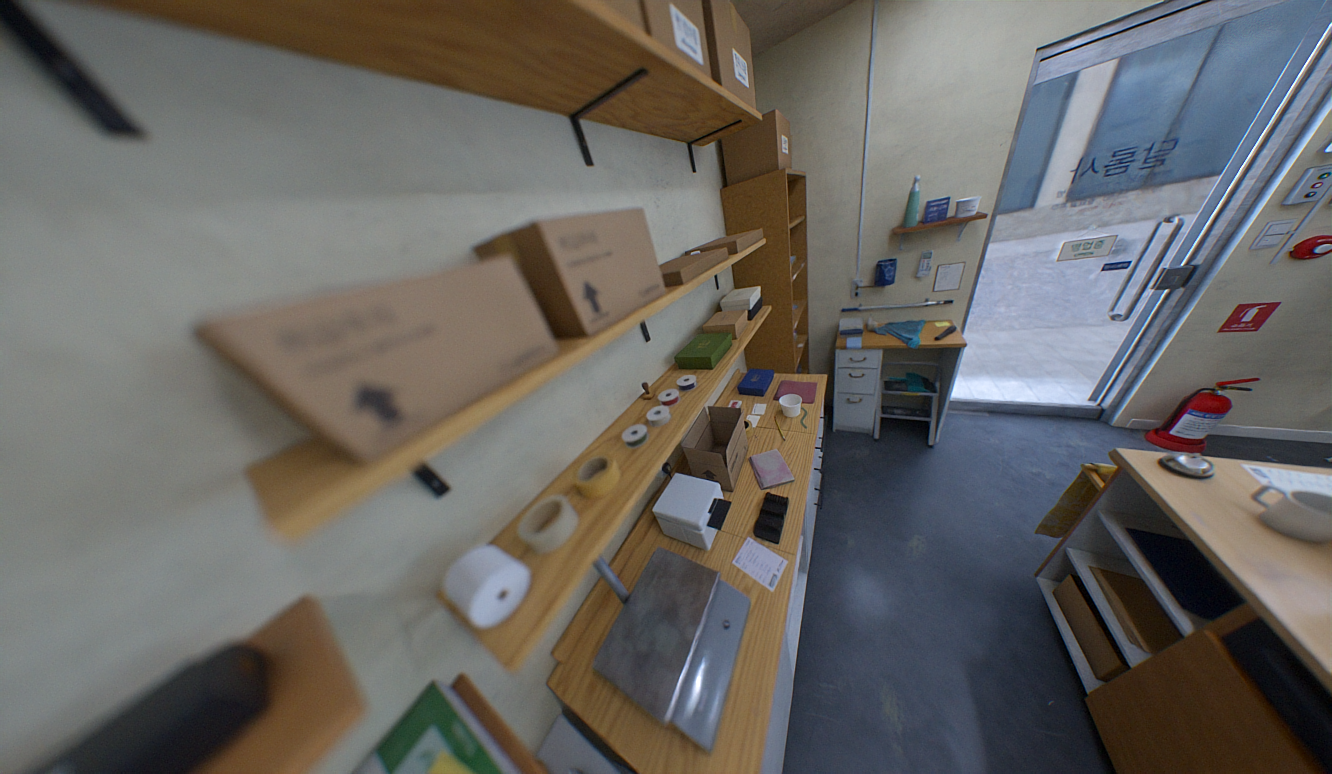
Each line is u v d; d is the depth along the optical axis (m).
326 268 0.411
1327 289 1.320
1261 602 0.590
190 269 0.327
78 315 0.281
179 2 0.292
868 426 2.325
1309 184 1.192
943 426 2.268
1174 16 1.176
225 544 0.355
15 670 0.267
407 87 0.474
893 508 1.804
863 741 1.080
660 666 0.658
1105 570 1.069
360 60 0.413
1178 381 1.688
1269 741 0.577
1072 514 1.187
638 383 1.040
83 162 0.279
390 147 0.460
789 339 1.852
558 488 0.716
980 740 1.024
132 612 0.310
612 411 0.931
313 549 0.415
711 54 0.846
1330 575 0.598
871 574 1.530
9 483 0.261
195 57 0.323
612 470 0.668
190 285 0.327
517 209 0.637
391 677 0.496
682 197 1.231
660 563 0.865
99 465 0.292
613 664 0.681
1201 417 1.598
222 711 0.267
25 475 0.266
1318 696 0.521
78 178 0.278
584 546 0.555
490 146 0.584
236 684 0.284
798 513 1.009
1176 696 0.735
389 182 0.461
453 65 0.468
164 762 0.246
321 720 0.273
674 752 0.610
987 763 0.982
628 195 0.942
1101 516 1.012
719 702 0.629
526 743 0.727
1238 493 0.752
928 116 1.559
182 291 0.324
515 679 0.693
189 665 0.300
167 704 0.259
